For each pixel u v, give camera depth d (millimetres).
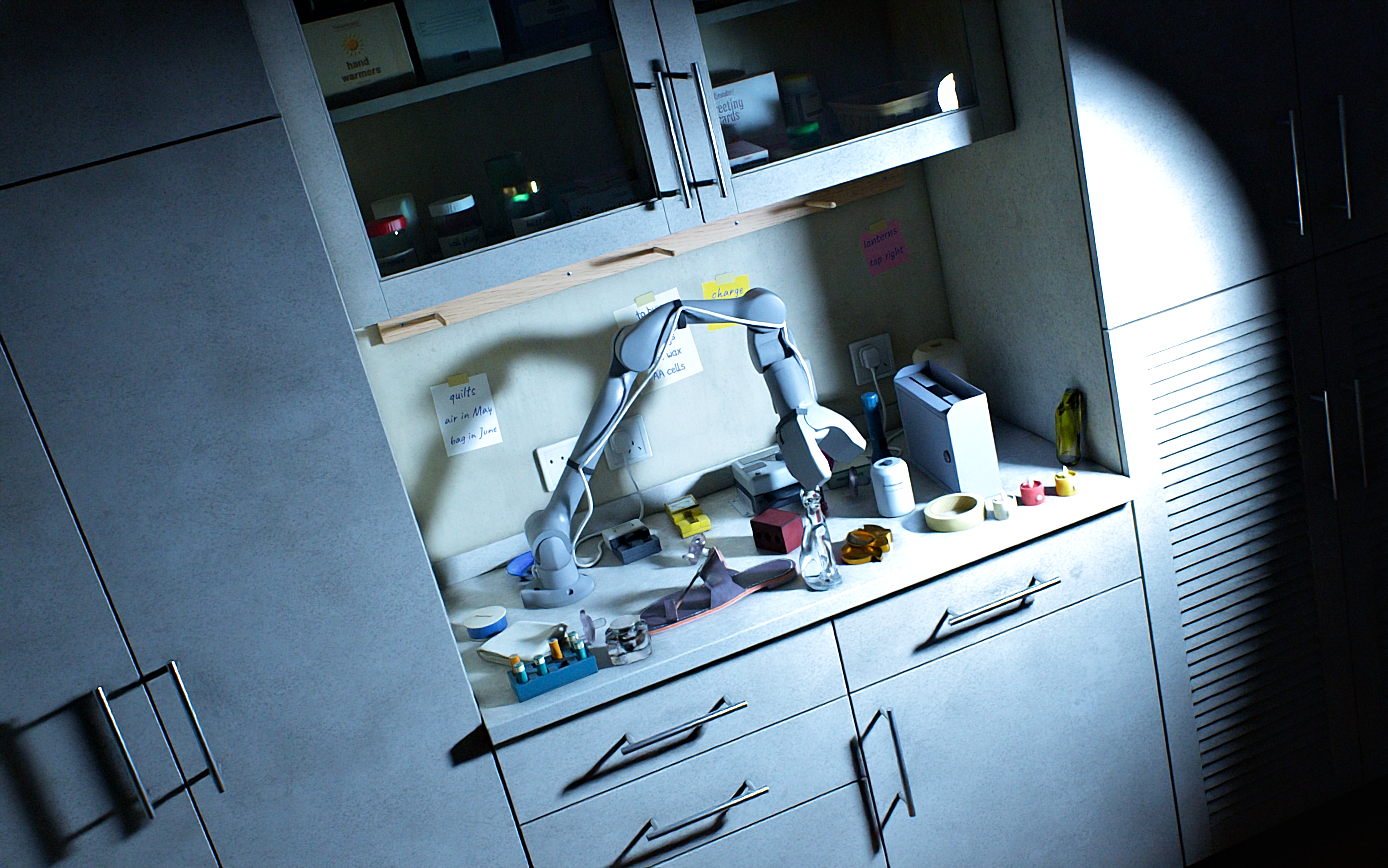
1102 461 2339
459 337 2418
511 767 2043
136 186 1694
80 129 1660
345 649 1919
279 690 1903
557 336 2474
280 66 1881
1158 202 2167
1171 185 2167
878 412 2494
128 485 1775
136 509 1785
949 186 2549
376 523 1890
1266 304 2280
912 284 2675
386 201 2262
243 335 1776
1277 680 2500
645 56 2036
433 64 2051
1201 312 2243
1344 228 2294
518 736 2034
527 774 2054
